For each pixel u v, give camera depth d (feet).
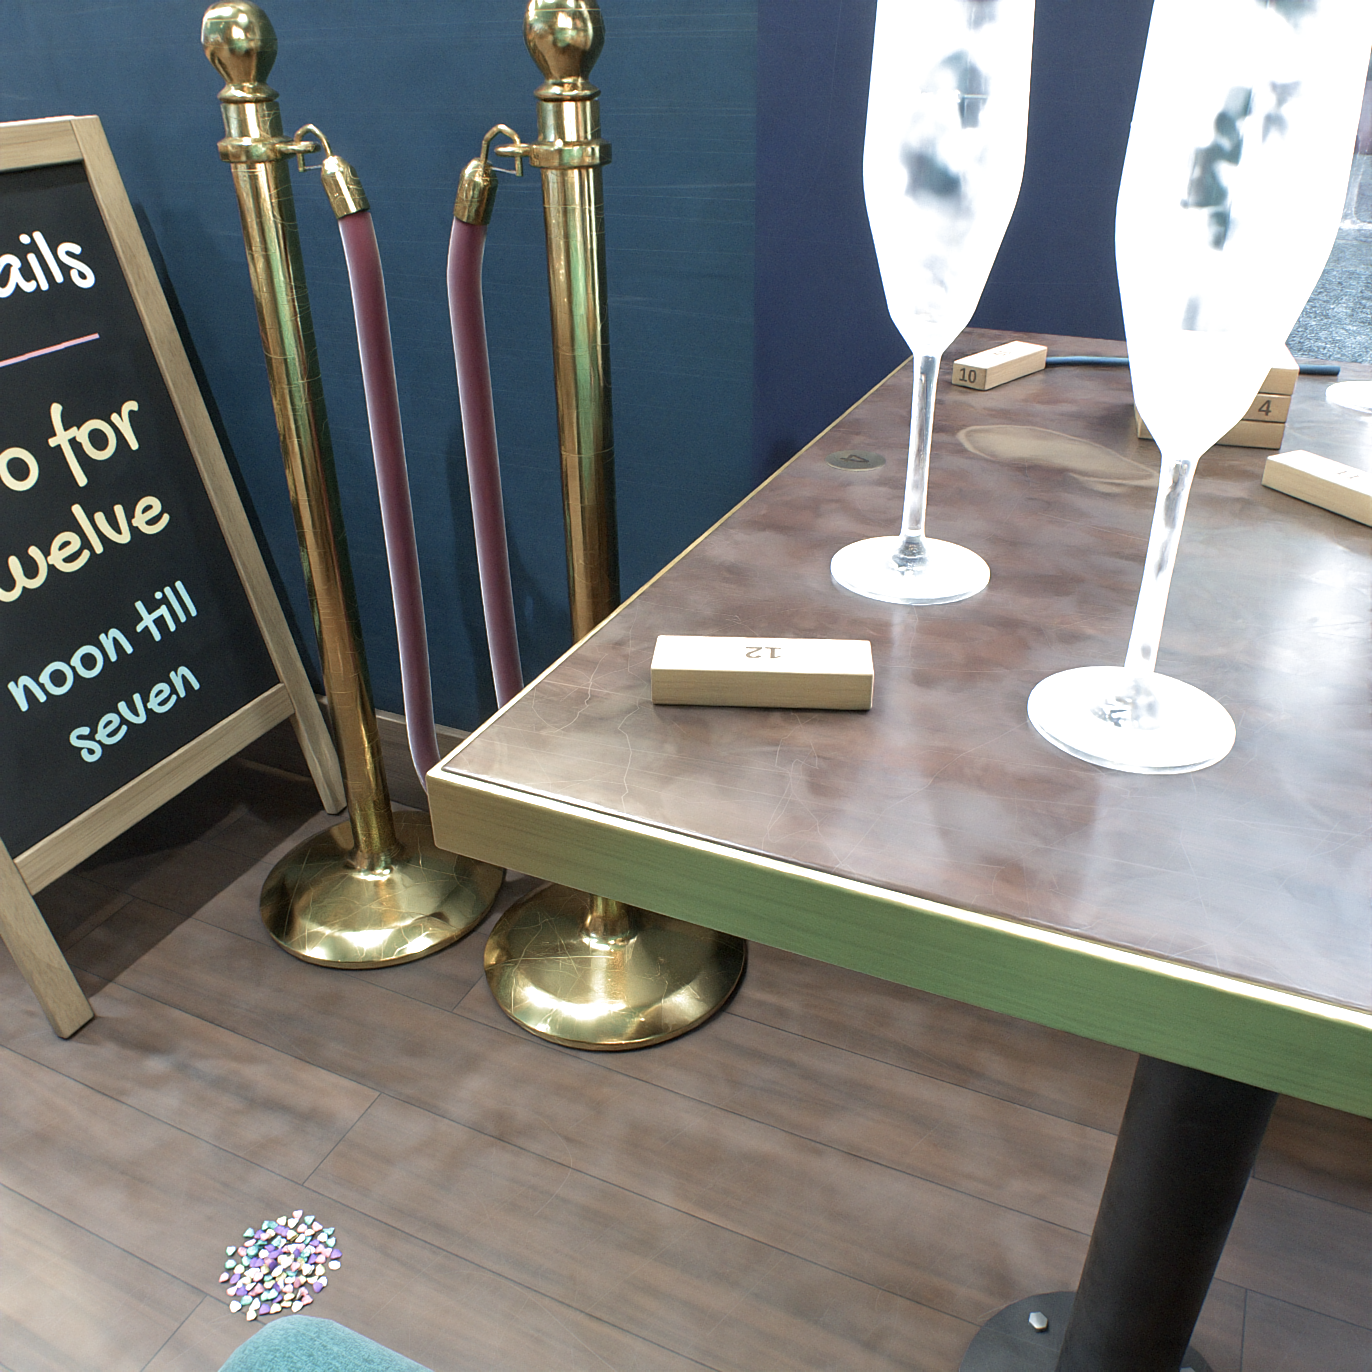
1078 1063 4.024
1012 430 2.196
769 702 1.322
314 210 4.231
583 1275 3.369
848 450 2.103
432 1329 3.230
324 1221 3.533
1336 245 3.325
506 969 4.348
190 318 4.718
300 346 3.747
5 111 4.636
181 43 4.145
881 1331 3.204
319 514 4.012
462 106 3.806
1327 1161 3.645
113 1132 3.827
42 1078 4.029
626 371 3.997
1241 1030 0.951
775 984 4.388
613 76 3.554
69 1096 3.959
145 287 4.464
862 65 3.247
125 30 4.219
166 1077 4.031
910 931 1.050
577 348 3.316
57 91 4.479
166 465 4.581
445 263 4.102
